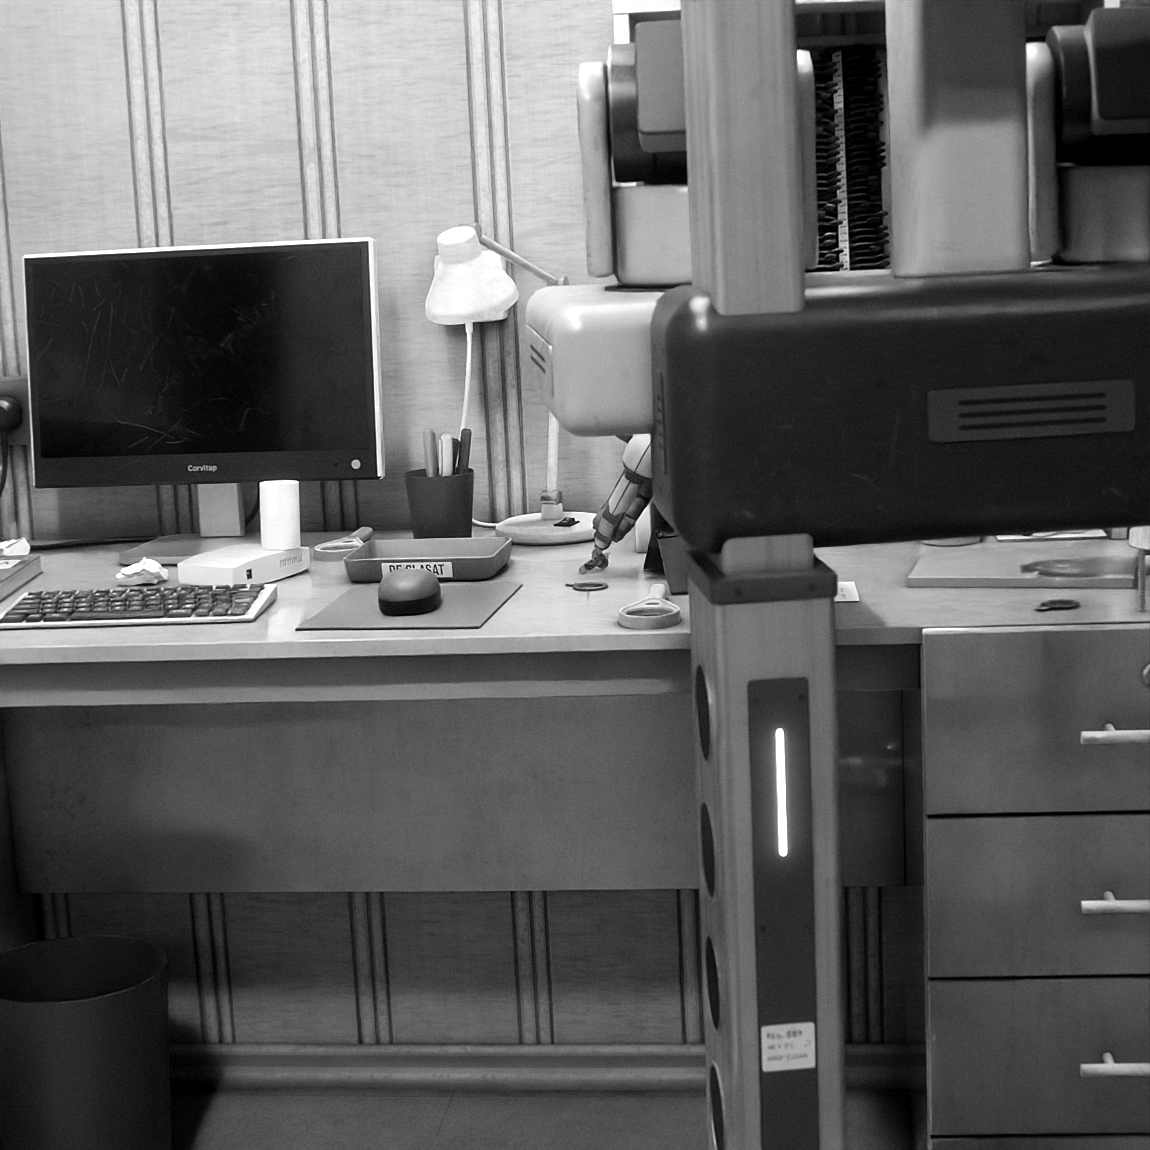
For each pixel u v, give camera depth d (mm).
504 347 2794
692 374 1427
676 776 2772
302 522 2864
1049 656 2099
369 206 2782
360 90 2757
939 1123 2194
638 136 1630
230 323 2682
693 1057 2923
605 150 1643
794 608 1444
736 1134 1503
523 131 2743
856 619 2170
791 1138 1504
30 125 2813
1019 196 1537
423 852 2829
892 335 1429
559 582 2434
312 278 2660
